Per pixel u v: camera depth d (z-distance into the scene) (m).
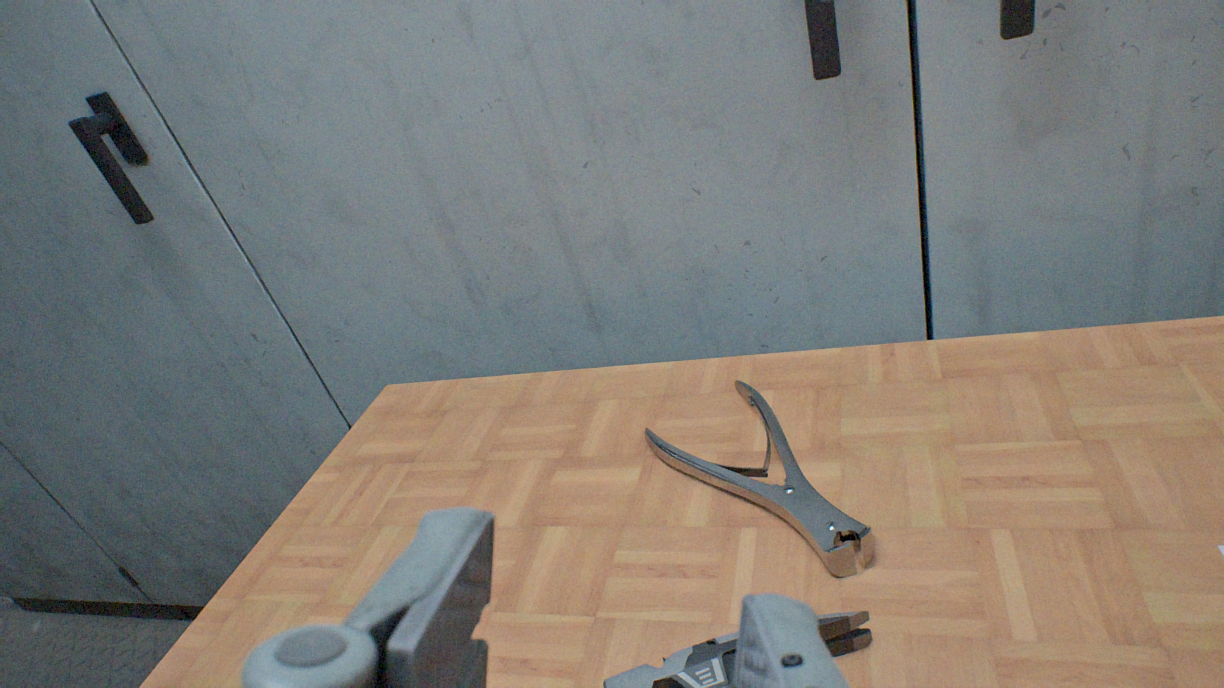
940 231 0.683
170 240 0.936
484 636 0.486
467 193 0.786
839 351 0.642
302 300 0.940
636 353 0.856
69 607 1.785
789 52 0.625
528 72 0.692
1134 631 0.373
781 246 0.732
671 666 0.393
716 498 0.533
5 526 1.536
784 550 0.477
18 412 1.264
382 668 0.097
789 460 0.520
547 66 0.684
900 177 0.663
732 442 0.580
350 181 0.814
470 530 0.126
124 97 0.824
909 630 0.407
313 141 0.796
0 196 0.965
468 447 0.676
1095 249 0.658
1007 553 0.430
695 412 0.626
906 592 0.427
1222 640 0.359
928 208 0.674
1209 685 0.344
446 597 0.104
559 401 0.698
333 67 0.739
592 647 0.455
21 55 0.825
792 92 0.644
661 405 0.648
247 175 0.845
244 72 0.767
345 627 0.091
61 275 1.027
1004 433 0.509
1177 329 0.549
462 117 0.736
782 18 0.611
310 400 1.053
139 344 1.074
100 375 1.143
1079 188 0.632
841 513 0.465
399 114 0.751
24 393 1.225
